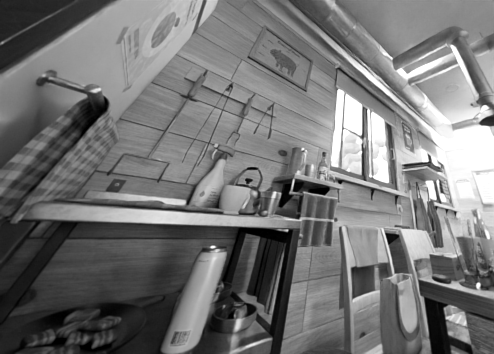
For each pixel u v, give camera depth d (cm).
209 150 81.6
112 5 31.1
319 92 150.3
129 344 36.6
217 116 88.7
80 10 25.8
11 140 27.7
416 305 84.2
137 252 58.2
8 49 20.3
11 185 25.4
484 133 329.1
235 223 44.4
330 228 89.1
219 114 89.7
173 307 50.4
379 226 146.0
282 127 113.1
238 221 45.0
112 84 46.4
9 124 25.8
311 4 137.6
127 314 44.7
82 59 31.7
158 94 75.6
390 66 191.9
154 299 52.9
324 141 134.9
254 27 124.7
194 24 85.3
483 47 167.0
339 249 112.0
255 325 46.1
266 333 43.4
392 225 158.6
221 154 84.4
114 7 31.6
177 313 36.3
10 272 44.0
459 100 279.0
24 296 44.2
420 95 234.0
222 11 111.1
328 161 130.8
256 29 125.4
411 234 138.9
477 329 46.5
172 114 76.6
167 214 36.9
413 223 184.8
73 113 30.6
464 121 298.0
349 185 137.7
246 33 118.2
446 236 231.1
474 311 47.7
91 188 56.2
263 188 92.5
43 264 45.6
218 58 99.1
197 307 37.1
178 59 85.2
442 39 162.8
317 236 82.5
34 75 25.1
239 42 112.1
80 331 36.8
